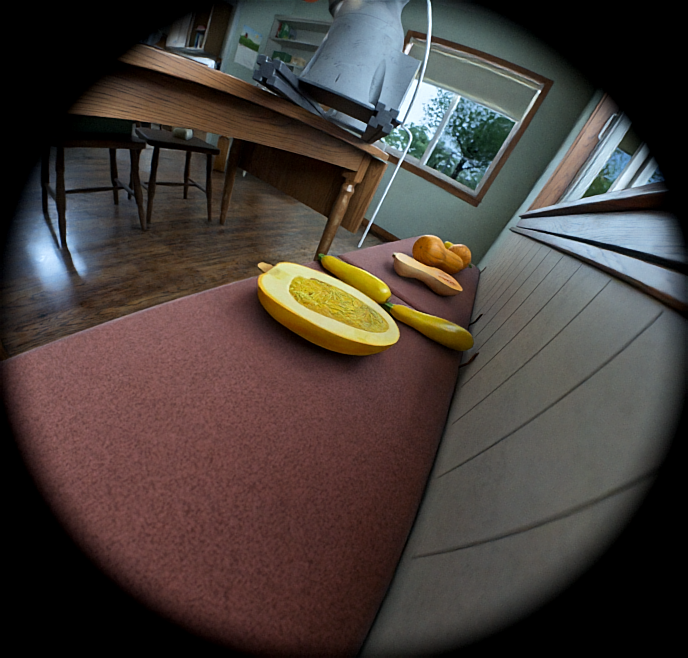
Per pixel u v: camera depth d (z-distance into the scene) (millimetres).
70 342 221
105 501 148
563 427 157
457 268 987
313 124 568
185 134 1178
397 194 2656
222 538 166
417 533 225
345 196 1068
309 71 435
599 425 128
